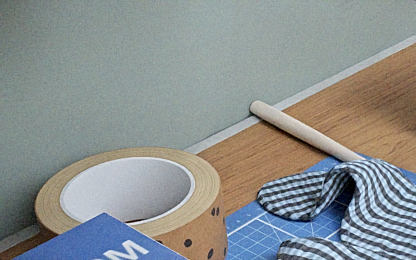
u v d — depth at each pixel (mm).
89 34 527
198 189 473
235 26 625
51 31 505
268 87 678
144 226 443
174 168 505
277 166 593
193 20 591
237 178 581
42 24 498
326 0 697
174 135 616
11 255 510
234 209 545
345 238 495
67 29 513
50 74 515
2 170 512
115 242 387
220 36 617
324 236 506
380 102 680
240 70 646
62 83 524
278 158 604
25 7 485
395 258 459
